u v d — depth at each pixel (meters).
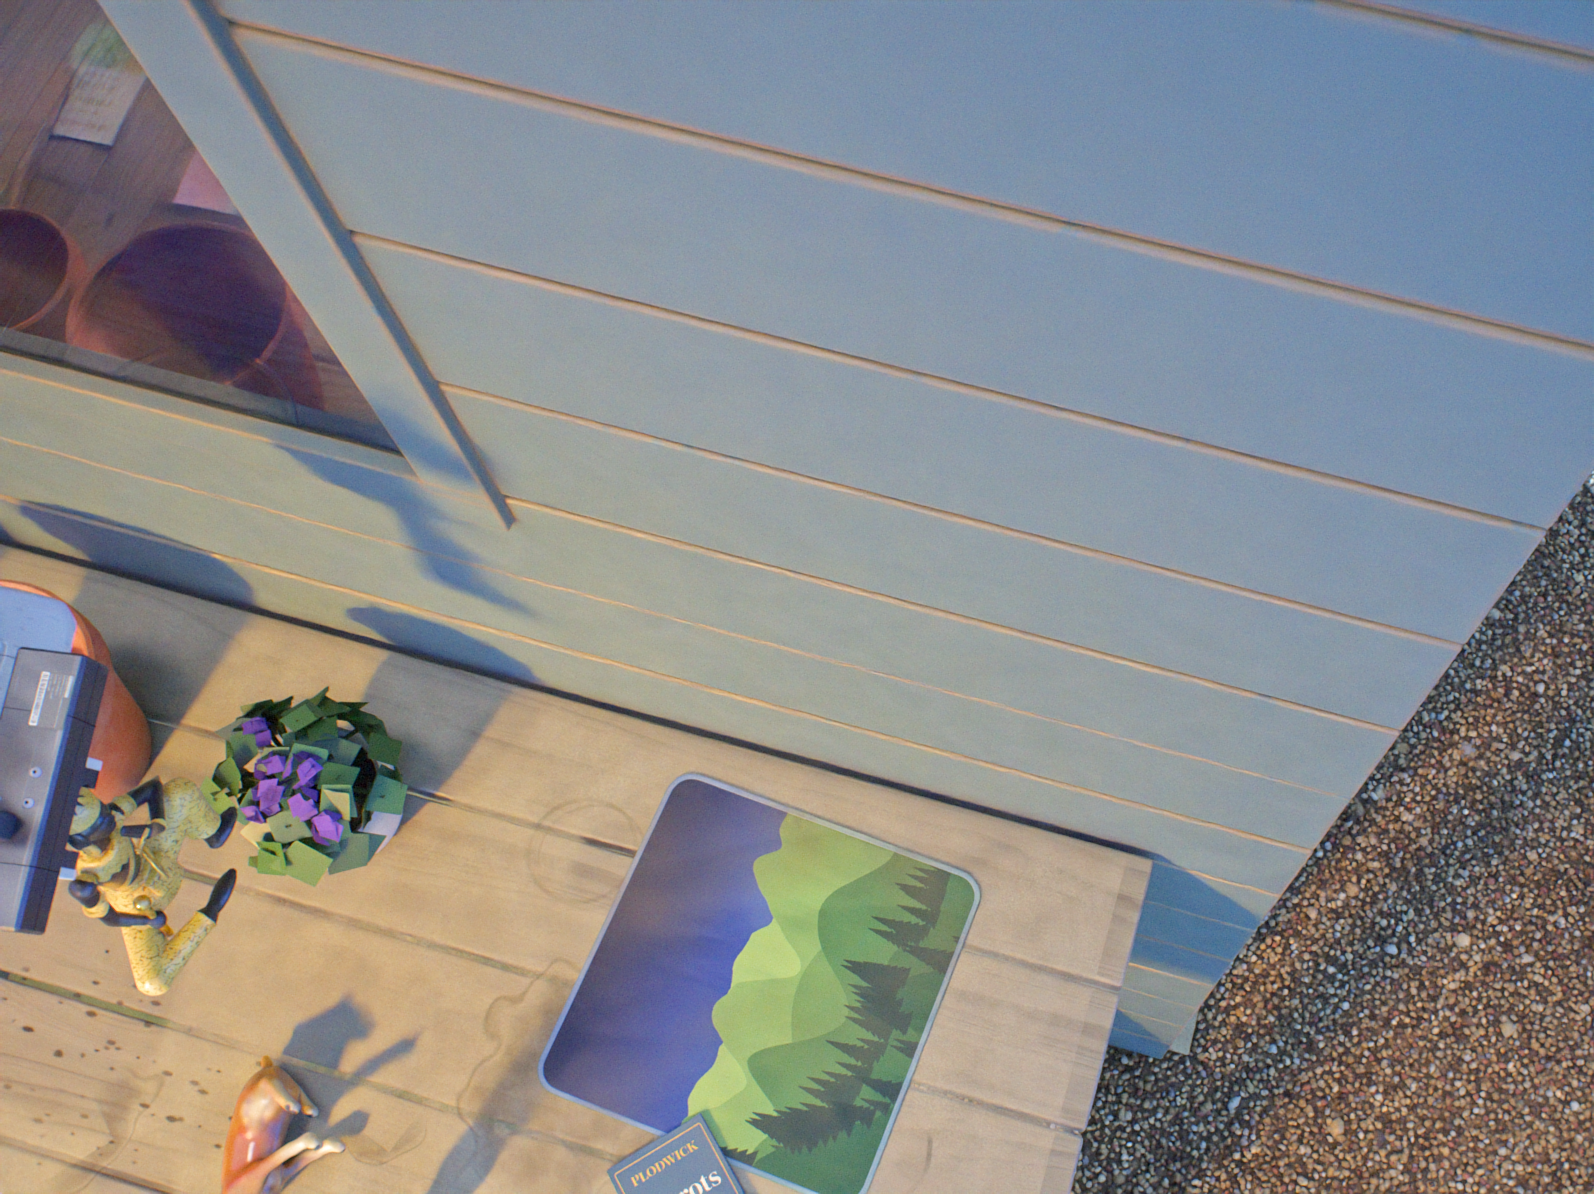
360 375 0.794
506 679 1.251
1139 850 1.200
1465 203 0.486
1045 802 1.156
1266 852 1.120
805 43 0.502
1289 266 0.536
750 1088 1.124
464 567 1.042
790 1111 1.118
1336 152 0.482
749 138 0.553
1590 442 0.578
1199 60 0.463
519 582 1.039
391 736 1.217
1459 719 2.176
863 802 1.202
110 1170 1.636
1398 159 0.477
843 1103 1.121
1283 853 1.111
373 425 2.305
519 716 1.223
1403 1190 1.953
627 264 0.648
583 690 1.220
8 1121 1.112
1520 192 0.476
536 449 0.839
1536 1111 1.990
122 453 1.020
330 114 0.609
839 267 0.609
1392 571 0.706
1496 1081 2.001
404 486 0.913
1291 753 0.936
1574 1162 1.971
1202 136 0.491
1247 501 0.685
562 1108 1.119
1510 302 0.522
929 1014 1.144
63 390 0.923
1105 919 1.172
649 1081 1.125
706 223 0.606
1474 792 2.142
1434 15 0.425
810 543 0.852
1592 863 2.108
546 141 0.587
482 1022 1.140
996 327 0.616
